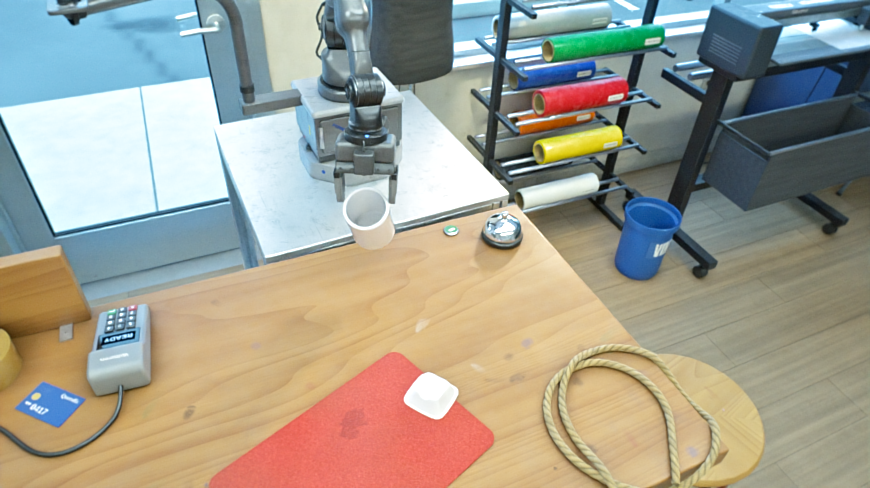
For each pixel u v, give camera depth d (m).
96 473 0.819
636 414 0.927
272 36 2.077
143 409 0.899
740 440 1.286
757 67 2.146
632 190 2.767
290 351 0.995
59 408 0.892
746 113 3.348
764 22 2.077
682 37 2.851
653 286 2.605
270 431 0.881
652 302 2.530
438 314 1.071
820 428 2.085
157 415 0.893
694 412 0.934
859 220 3.035
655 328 2.419
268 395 0.928
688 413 0.932
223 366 0.966
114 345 0.937
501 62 2.225
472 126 2.673
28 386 0.921
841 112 2.665
